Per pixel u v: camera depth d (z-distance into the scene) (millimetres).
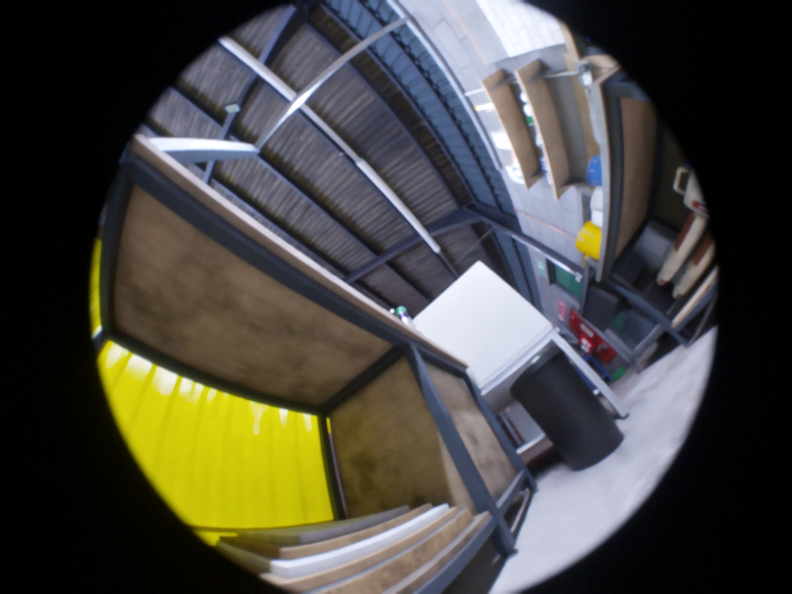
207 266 438
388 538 227
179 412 1015
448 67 1285
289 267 523
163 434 798
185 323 489
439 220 4490
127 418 623
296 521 1029
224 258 450
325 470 768
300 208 4354
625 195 608
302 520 1065
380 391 883
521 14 446
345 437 863
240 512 823
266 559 131
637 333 1106
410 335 904
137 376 875
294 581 94
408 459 638
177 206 295
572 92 721
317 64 2043
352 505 639
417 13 838
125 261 296
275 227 4491
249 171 3411
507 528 332
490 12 536
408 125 2997
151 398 876
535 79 778
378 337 841
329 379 903
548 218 2095
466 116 2063
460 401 954
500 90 1067
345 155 3332
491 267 5951
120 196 197
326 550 175
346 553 169
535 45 583
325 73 1083
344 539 208
